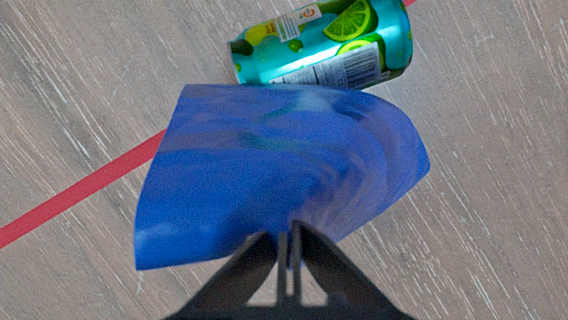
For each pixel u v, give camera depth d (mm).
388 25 215
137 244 117
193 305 90
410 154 247
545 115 292
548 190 307
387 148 203
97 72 290
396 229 318
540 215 313
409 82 288
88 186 313
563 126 294
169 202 121
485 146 299
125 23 280
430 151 301
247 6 276
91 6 278
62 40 284
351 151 164
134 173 310
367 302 96
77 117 299
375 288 93
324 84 230
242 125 163
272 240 113
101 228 322
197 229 116
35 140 304
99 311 343
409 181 264
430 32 278
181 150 144
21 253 330
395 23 214
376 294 92
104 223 321
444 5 274
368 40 217
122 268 332
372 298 93
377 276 329
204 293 92
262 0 275
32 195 316
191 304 90
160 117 298
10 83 293
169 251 116
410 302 335
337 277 106
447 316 338
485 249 321
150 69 289
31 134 303
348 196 166
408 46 223
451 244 321
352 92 221
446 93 289
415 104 292
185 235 116
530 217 313
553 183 306
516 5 273
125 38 283
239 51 228
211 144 148
